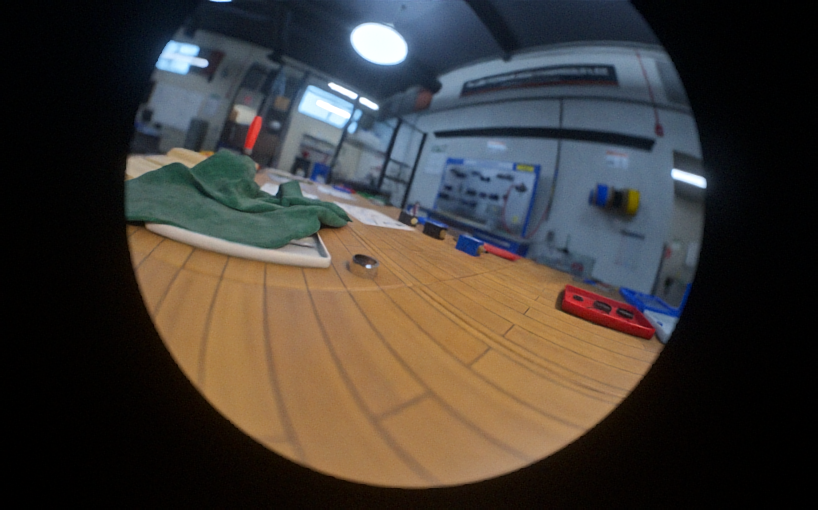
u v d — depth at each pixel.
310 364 0.070
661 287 1.164
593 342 0.118
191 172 0.156
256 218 0.209
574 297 0.269
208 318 0.052
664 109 0.692
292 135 4.958
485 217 2.406
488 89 2.957
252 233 0.176
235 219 0.175
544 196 2.005
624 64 1.076
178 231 0.080
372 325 0.130
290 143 4.973
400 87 5.133
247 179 0.261
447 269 0.337
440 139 3.656
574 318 0.189
